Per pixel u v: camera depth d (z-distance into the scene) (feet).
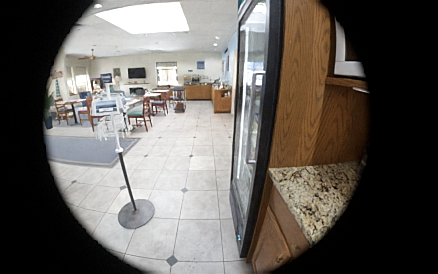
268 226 2.210
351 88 1.789
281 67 1.754
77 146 8.943
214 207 4.829
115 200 4.933
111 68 27.131
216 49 24.122
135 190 5.513
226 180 6.181
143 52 25.062
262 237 2.354
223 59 24.758
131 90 27.902
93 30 11.151
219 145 9.384
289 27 1.579
